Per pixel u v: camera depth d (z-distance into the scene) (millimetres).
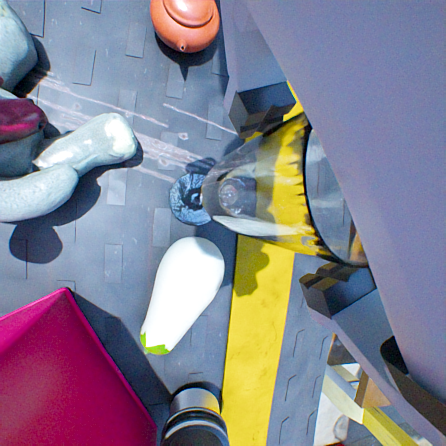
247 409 324
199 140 282
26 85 216
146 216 268
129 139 214
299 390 385
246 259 304
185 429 224
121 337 265
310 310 68
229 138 294
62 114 231
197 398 268
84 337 226
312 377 409
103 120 203
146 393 279
